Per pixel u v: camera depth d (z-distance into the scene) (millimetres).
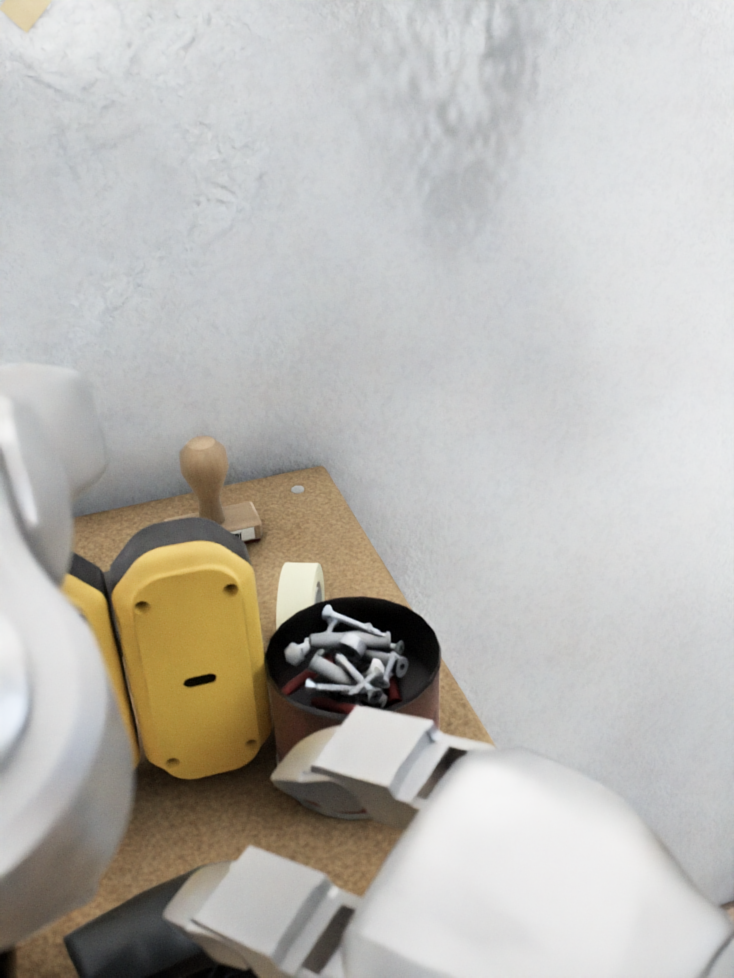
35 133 599
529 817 263
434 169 695
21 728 149
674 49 711
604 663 1019
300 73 633
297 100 641
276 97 635
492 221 730
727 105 748
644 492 918
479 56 666
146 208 642
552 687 1011
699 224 792
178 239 659
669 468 914
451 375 784
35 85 586
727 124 756
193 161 638
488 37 662
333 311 723
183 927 302
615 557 948
